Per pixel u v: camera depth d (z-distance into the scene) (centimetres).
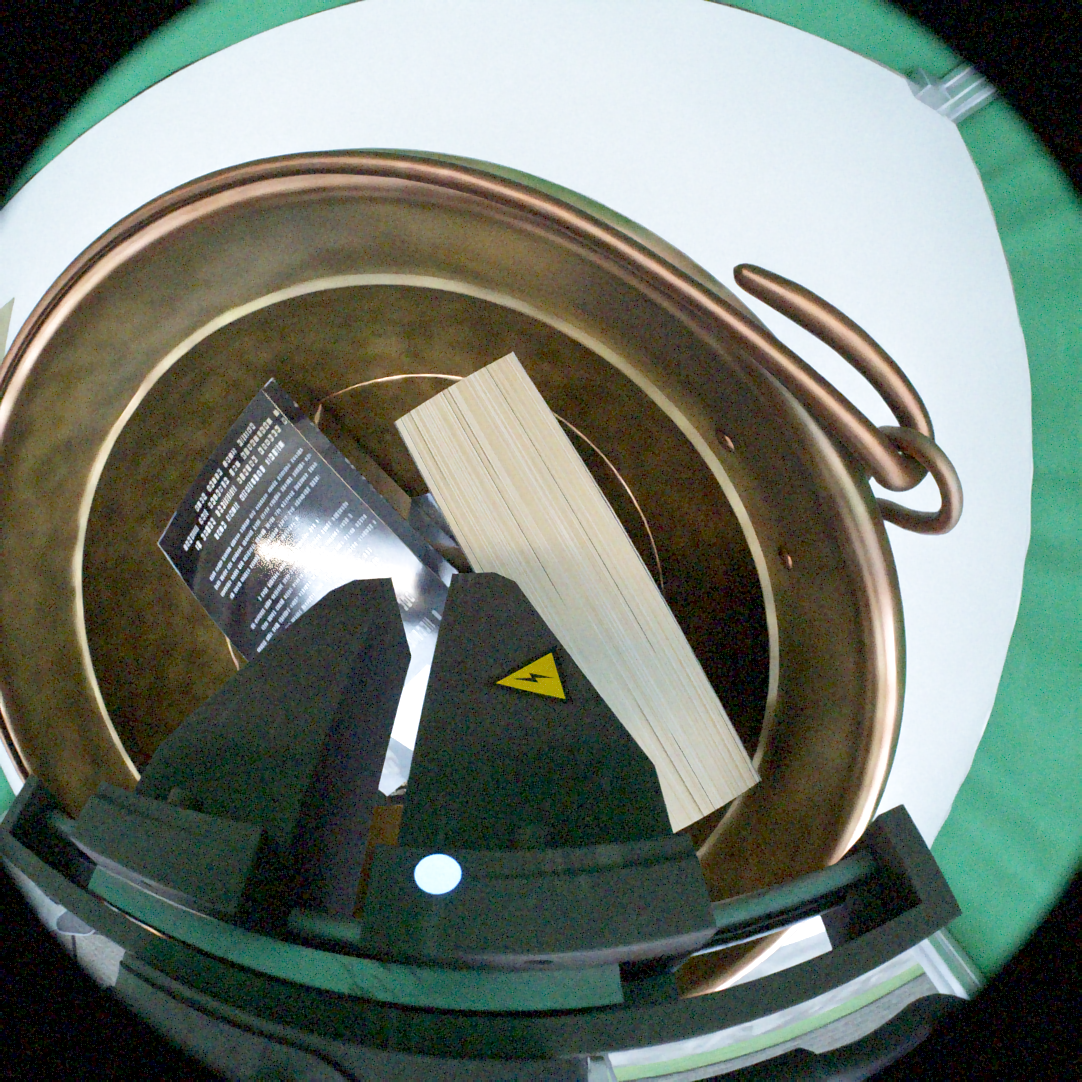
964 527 29.1
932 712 31.8
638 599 14.0
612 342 12.0
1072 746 18.9
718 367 8.3
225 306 11.4
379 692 8.9
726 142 24.2
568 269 8.5
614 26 21.9
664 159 24.5
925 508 28.7
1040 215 17.3
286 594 18.1
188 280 8.7
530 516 14.4
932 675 31.1
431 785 5.5
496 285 11.7
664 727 13.6
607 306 9.3
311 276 11.5
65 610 12.3
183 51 16.9
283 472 17.8
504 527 14.4
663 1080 175.4
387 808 26.7
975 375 27.1
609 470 24.3
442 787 5.5
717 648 21.9
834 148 24.0
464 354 21.8
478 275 11.3
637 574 14.1
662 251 6.2
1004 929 16.6
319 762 5.8
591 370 19.2
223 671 24.5
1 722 7.2
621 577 14.1
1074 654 21.5
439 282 12.0
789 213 25.2
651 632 13.9
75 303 6.0
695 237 25.5
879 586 7.2
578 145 24.3
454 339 20.7
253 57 20.5
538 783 5.5
